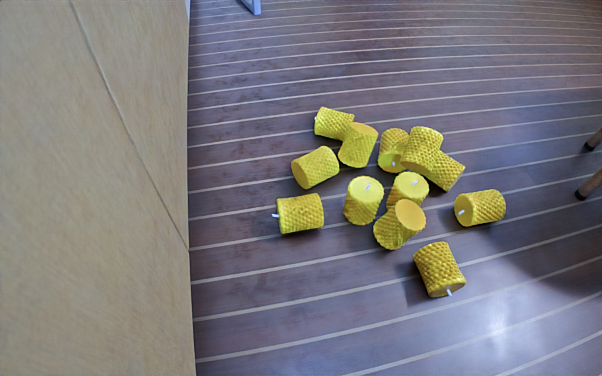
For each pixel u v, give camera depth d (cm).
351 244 59.6
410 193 57.5
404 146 66.6
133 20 35.1
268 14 112.6
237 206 64.1
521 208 64.7
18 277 12.3
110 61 26.9
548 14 126.7
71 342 15.2
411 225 52.9
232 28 106.2
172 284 36.7
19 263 12.6
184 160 57.3
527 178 69.7
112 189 24.3
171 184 44.6
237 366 46.9
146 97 37.6
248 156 71.9
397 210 53.8
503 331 49.9
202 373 46.1
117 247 23.5
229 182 67.6
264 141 74.7
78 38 20.9
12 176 13.0
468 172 70.3
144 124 35.4
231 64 93.1
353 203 57.8
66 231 16.9
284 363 47.4
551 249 58.9
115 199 24.6
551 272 56.0
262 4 117.7
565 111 85.1
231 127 77.3
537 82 93.1
